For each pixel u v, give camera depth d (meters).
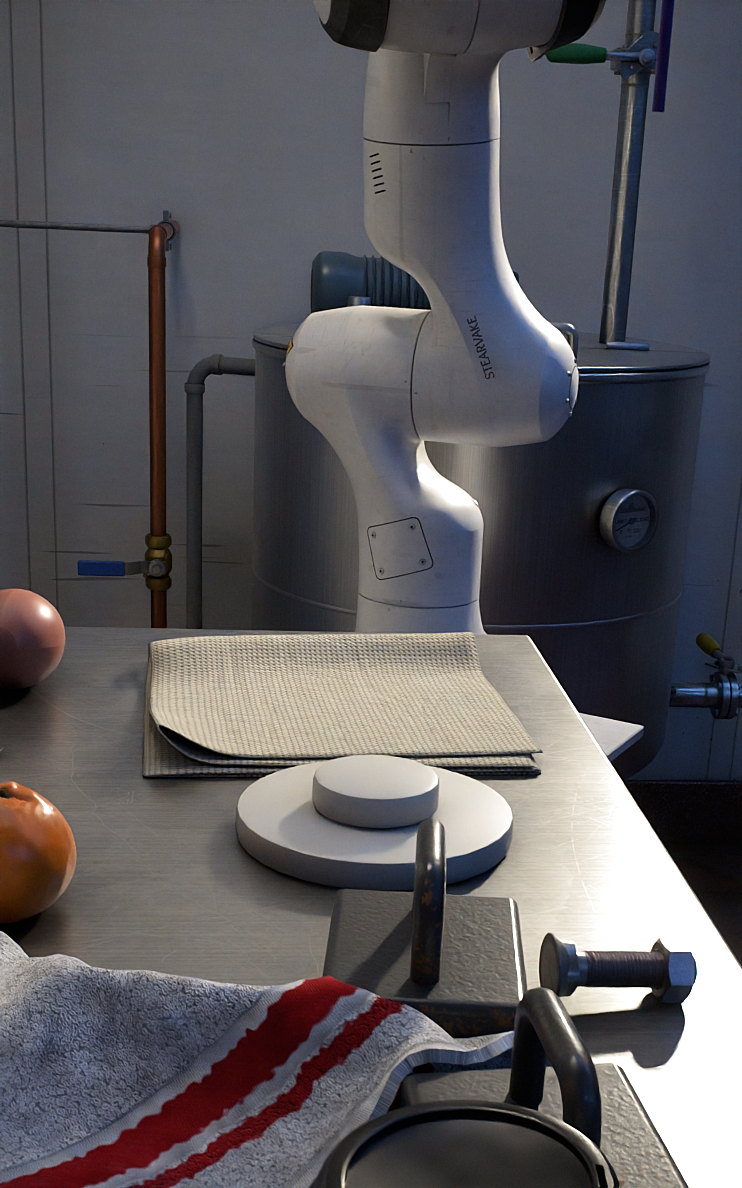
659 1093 0.522
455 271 1.221
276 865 0.676
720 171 2.467
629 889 0.678
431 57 1.138
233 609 2.631
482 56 1.142
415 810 0.696
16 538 2.555
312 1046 0.468
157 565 2.059
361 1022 0.469
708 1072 0.536
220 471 2.551
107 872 0.670
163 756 0.804
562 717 0.903
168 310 2.458
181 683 0.908
